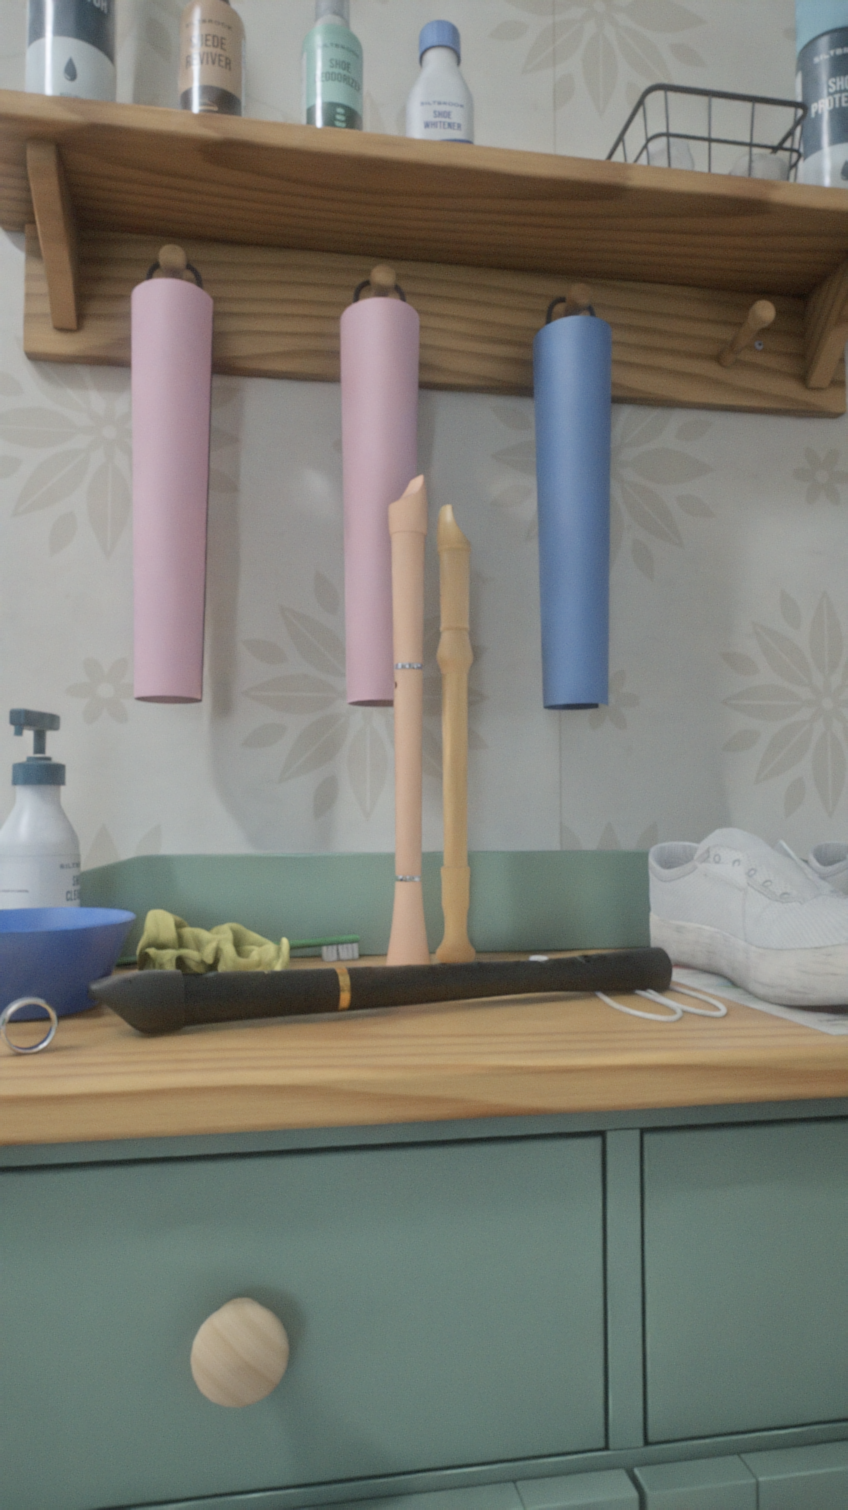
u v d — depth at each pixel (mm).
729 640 843
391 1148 438
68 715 745
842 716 857
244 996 495
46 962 507
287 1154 430
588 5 851
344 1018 522
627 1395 449
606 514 740
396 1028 498
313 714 777
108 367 764
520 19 839
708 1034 484
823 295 824
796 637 854
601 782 816
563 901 769
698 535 843
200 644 694
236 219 741
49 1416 407
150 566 677
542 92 839
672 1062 445
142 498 682
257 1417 421
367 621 703
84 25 680
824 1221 470
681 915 684
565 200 718
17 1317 406
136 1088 405
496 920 759
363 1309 431
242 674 769
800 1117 472
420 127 732
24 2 767
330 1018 522
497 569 810
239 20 713
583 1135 454
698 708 834
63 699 745
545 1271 446
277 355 771
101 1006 555
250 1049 456
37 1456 405
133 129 643
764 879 606
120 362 757
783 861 623
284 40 802
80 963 520
